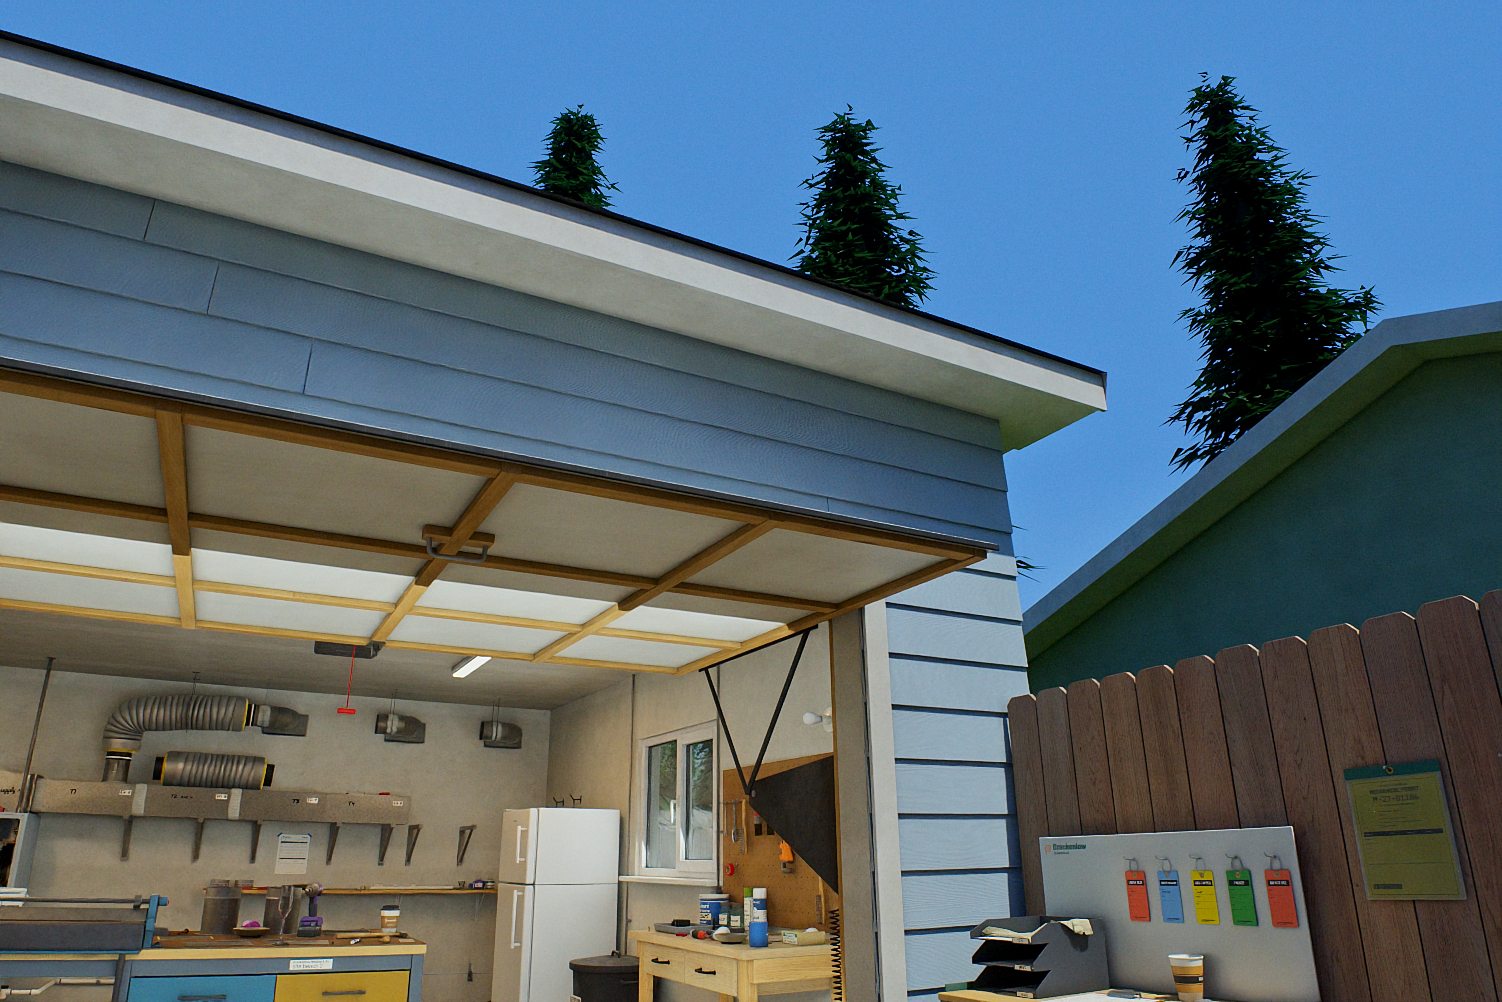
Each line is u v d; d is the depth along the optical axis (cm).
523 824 601.9
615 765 656.8
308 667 623.9
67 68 218.7
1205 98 2576.5
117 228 242.0
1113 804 290.5
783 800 347.8
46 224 234.3
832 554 268.0
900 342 328.8
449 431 271.1
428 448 196.1
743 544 250.5
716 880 495.0
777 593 307.3
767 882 452.4
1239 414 2287.7
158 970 339.2
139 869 630.1
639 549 262.4
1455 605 213.2
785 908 434.9
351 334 264.9
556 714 792.7
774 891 445.6
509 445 278.8
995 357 351.3
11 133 224.3
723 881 490.5
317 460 202.0
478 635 363.1
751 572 284.4
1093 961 269.2
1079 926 268.4
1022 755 327.6
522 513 234.3
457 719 768.0
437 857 727.2
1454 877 202.3
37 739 624.3
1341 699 233.5
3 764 610.1
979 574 355.2
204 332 245.7
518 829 591.0
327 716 720.9
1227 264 2403.1
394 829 718.6
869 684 311.1
